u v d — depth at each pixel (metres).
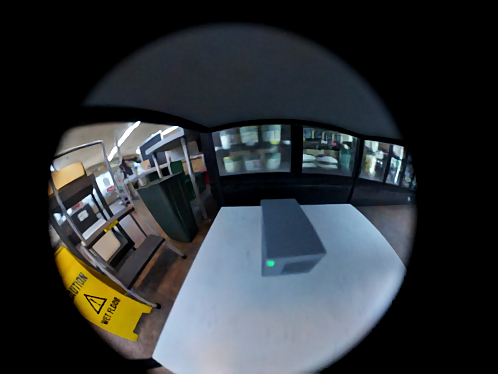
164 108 0.169
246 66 0.079
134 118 0.115
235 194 1.019
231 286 0.303
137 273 0.313
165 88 0.096
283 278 0.292
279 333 0.133
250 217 0.652
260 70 0.088
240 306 0.235
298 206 0.421
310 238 0.260
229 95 0.191
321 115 0.250
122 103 0.064
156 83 0.071
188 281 0.326
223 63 0.069
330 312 0.122
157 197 0.548
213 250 0.463
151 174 2.430
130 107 0.090
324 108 0.182
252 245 0.459
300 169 0.698
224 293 0.281
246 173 0.833
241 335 0.149
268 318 0.184
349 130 0.280
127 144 3.390
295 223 0.333
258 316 0.196
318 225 0.466
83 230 0.840
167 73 0.059
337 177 0.620
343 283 0.175
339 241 0.331
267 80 0.119
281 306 0.207
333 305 0.135
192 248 0.754
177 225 0.679
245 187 0.925
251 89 0.164
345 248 0.285
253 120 0.450
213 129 0.522
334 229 0.403
